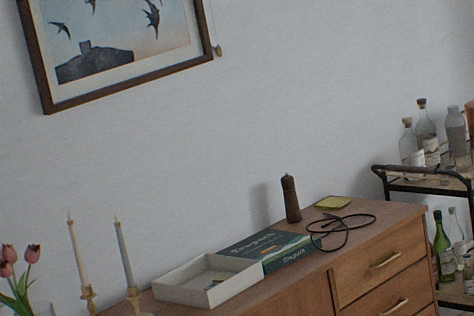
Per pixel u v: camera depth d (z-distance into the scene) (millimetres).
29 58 3098
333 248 3566
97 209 3321
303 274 3387
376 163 4341
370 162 4312
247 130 3780
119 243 3153
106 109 3316
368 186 4314
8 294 3107
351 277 3565
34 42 3076
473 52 4801
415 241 3819
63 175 3217
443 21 4610
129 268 3178
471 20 4769
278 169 3914
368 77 4260
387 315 3730
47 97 3123
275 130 3886
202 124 3619
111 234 3369
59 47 3164
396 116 4416
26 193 3126
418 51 4494
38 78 3104
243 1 3716
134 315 3224
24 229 3130
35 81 3119
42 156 3157
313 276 3401
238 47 3716
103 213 3339
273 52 3847
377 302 3681
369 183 4318
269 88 3846
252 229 3838
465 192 4034
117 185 3371
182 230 3589
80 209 3273
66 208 3234
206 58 3574
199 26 3555
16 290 2871
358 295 3600
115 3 3303
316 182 4076
